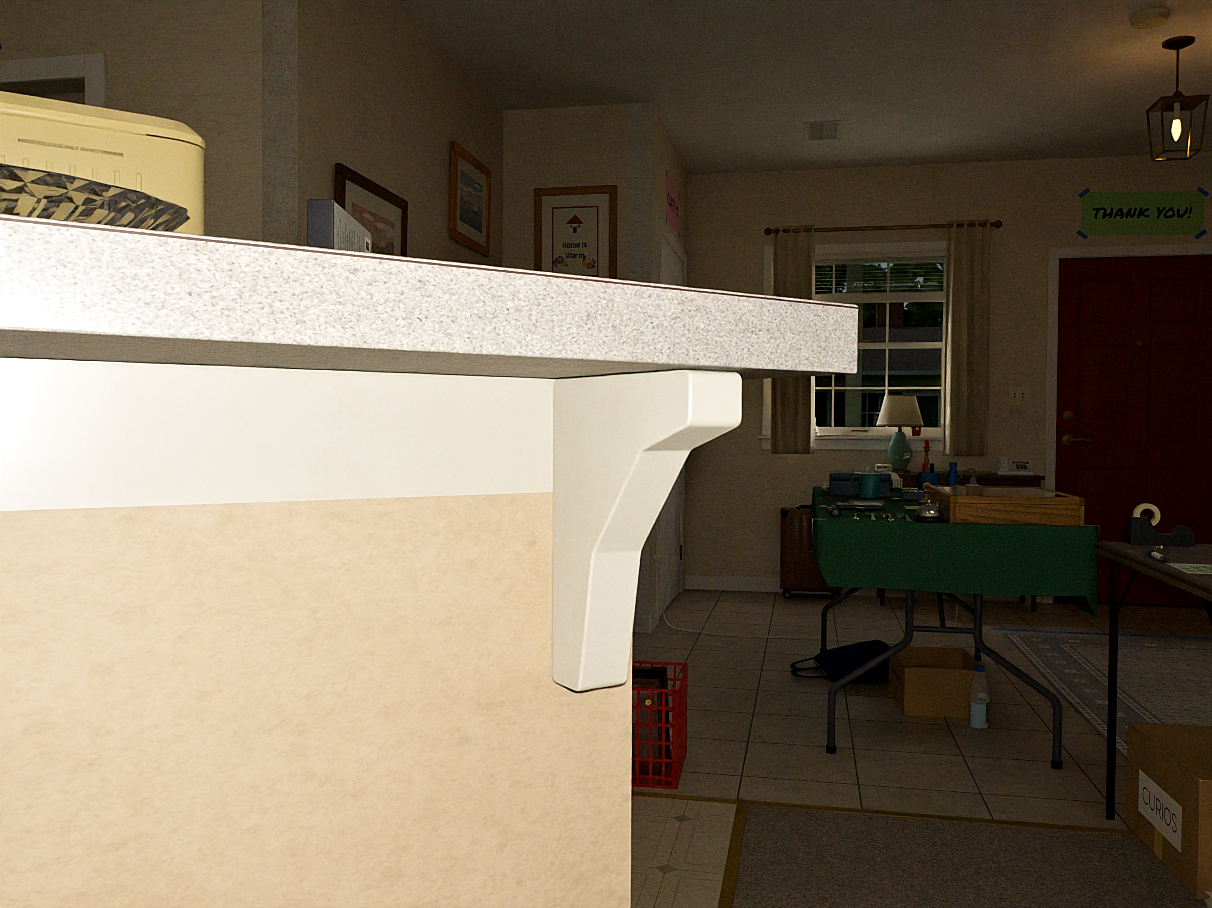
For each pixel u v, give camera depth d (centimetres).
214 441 54.6
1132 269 582.0
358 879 59.7
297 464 57.1
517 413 64.9
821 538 294.9
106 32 316.0
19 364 49.4
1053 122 519.9
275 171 305.8
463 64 442.4
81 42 317.8
